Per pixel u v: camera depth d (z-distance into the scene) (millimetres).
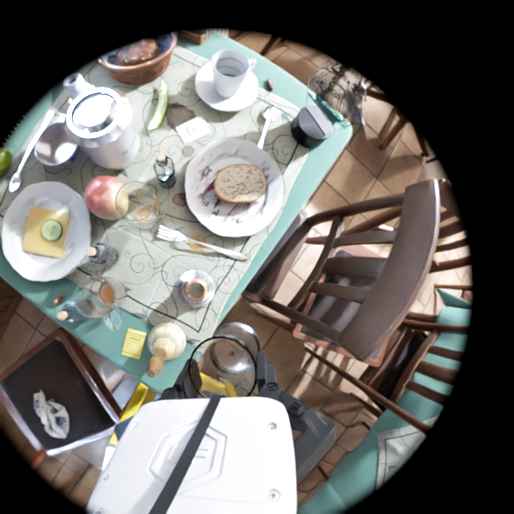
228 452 100
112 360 474
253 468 91
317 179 494
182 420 126
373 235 500
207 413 125
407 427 649
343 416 1355
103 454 1228
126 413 615
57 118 433
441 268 672
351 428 1367
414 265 376
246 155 464
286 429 109
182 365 488
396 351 860
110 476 98
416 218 400
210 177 466
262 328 1273
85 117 324
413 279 367
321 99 393
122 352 473
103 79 437
